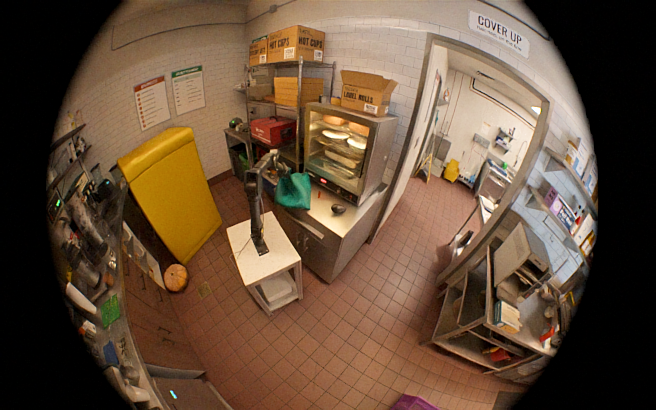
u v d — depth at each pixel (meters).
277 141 1.736
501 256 0.695
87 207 0.374
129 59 0.576
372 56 1.024
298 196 1.187
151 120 1.313
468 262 1.184
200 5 0.851
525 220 0.657
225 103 2.155
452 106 3.032
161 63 1.018
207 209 1.744
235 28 1.500
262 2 1.201
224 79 1.916
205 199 1.683
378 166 1.174
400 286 1.606
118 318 0.275
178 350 0.603
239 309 1.291
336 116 0.987
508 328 0.365
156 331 0.527
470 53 0.566
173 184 1.215
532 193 0.513
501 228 0.856
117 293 0.373
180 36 0.985
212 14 1.089
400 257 1.903
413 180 3.357
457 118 3.083
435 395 0.609
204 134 2.127
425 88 0.963
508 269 0.555
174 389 0.255
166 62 1.069
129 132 1.086
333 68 1.244
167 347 0.513
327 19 1.019
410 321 1.292
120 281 0.437
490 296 0.597
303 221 1.242
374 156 1.005
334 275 1.443
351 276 1.699
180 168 1.257
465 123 2.985
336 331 1.248
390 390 0.773
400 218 2.434
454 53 1.570
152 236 1.417
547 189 0.436
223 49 1.602
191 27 1.013
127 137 1.085
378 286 1.613
